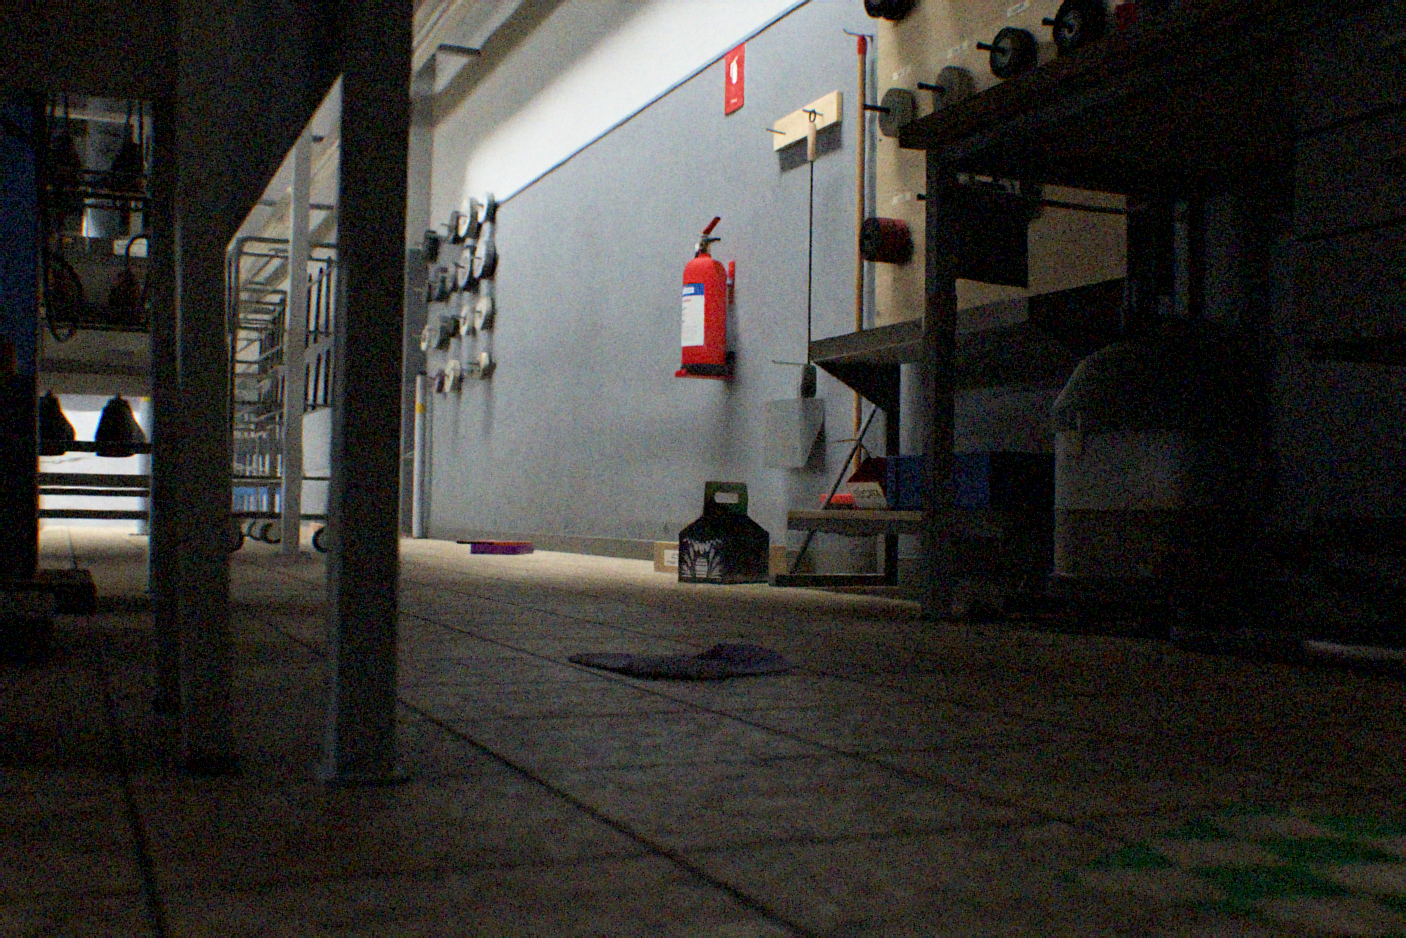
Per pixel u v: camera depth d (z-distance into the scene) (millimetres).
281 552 5327
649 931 618
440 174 8742
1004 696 1465
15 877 677
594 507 6060
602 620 2406
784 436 4312
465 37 8298
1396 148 1643
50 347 5081
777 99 4608
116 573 3656
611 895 676
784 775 999
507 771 994
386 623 947
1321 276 1741
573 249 6409
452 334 8133
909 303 3670
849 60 4189
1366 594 2457
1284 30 1814
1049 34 3169
